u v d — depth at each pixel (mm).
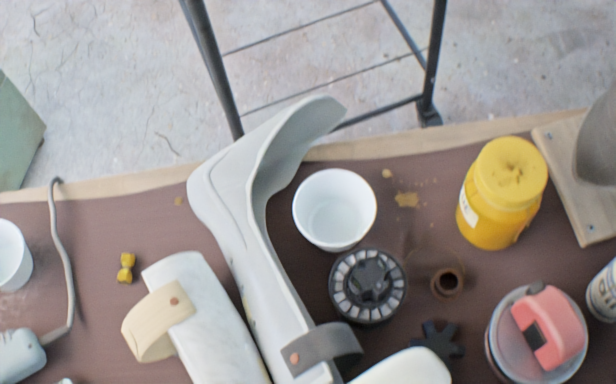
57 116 1903
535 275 573
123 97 1871
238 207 622
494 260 591
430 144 659
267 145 632
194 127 1768
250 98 1762
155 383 629
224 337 548
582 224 567
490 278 585
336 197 651
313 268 636
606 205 567
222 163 648
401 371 495
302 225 624
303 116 659
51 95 1943
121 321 665
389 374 496
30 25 2097
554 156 602
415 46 1453
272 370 548
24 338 642
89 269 698
